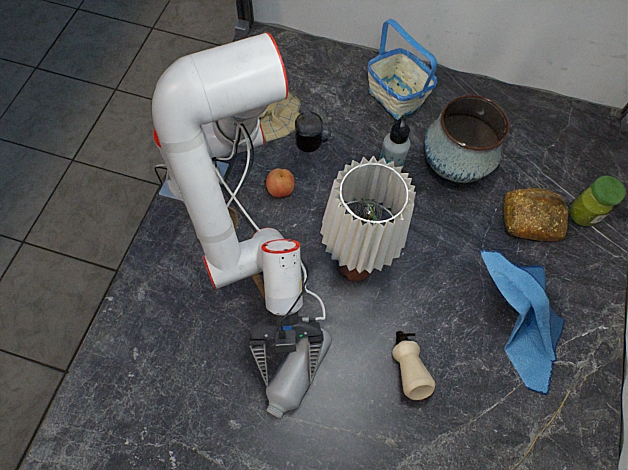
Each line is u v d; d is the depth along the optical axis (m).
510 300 1.165
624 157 1.507
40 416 1.942
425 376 1.122
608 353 1.263
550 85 1.586
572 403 1.210
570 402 1.211
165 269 1.322
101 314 1.269
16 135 2.466
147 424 1.166
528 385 1.220
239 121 1.001
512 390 1.219
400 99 1.426
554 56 1.486
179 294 1.296
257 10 1.653
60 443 1.144
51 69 2.642
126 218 2.298
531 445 1.169
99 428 1.159
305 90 1.578
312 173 1.455
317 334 1.085
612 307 1.313
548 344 1.232
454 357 1.248
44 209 2.306
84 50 2.701
